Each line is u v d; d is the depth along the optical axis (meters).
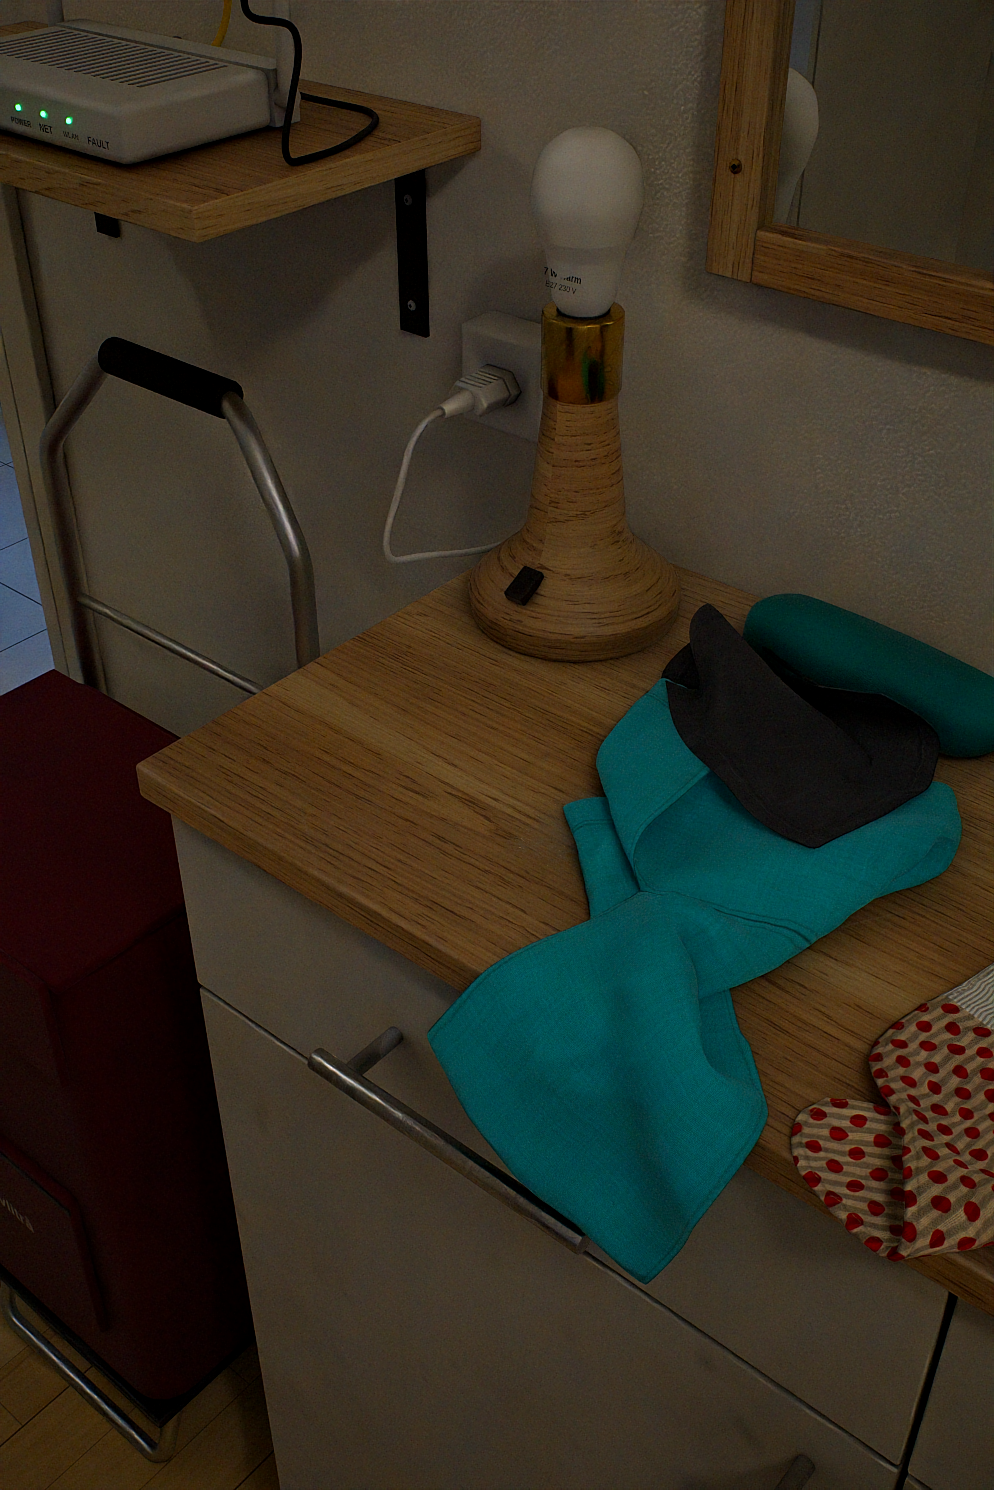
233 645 1.380
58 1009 1.071
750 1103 0.605
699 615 0.821
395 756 0.807
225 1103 0.956
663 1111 0.611
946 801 0.746
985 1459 0.621
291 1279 1.017
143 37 0.951
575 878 0.728
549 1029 0.655
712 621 0.814
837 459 0.876
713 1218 0.668
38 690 1.321
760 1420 0.718
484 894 0.719
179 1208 1.252
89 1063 1.104
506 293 0.981
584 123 0.884
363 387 1.110
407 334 1.056
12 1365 1.541
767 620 0.845
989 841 0.748
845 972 0.676
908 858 0.701
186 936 1.120
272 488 1.072
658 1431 0.787
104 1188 1.190
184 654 1.236
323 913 0.768
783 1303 0.663
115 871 1.128
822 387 0.861
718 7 0.798
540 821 0.762
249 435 1.071
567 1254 0.765
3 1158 1.268
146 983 1.106
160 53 0.915
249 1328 1.418
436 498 1.113
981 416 0.806
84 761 1.238
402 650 0.890
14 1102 1.220
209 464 1.278
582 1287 0.770
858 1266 0.617
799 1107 0.615
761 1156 0.606
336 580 1.237
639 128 0.862
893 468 0.855
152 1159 1.196
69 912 1.093
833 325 0.839
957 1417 0.620
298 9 0.986
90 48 0.926
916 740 0.781
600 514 0.863
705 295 0.884
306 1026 0.837
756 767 0.751
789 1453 0.715
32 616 2.707
